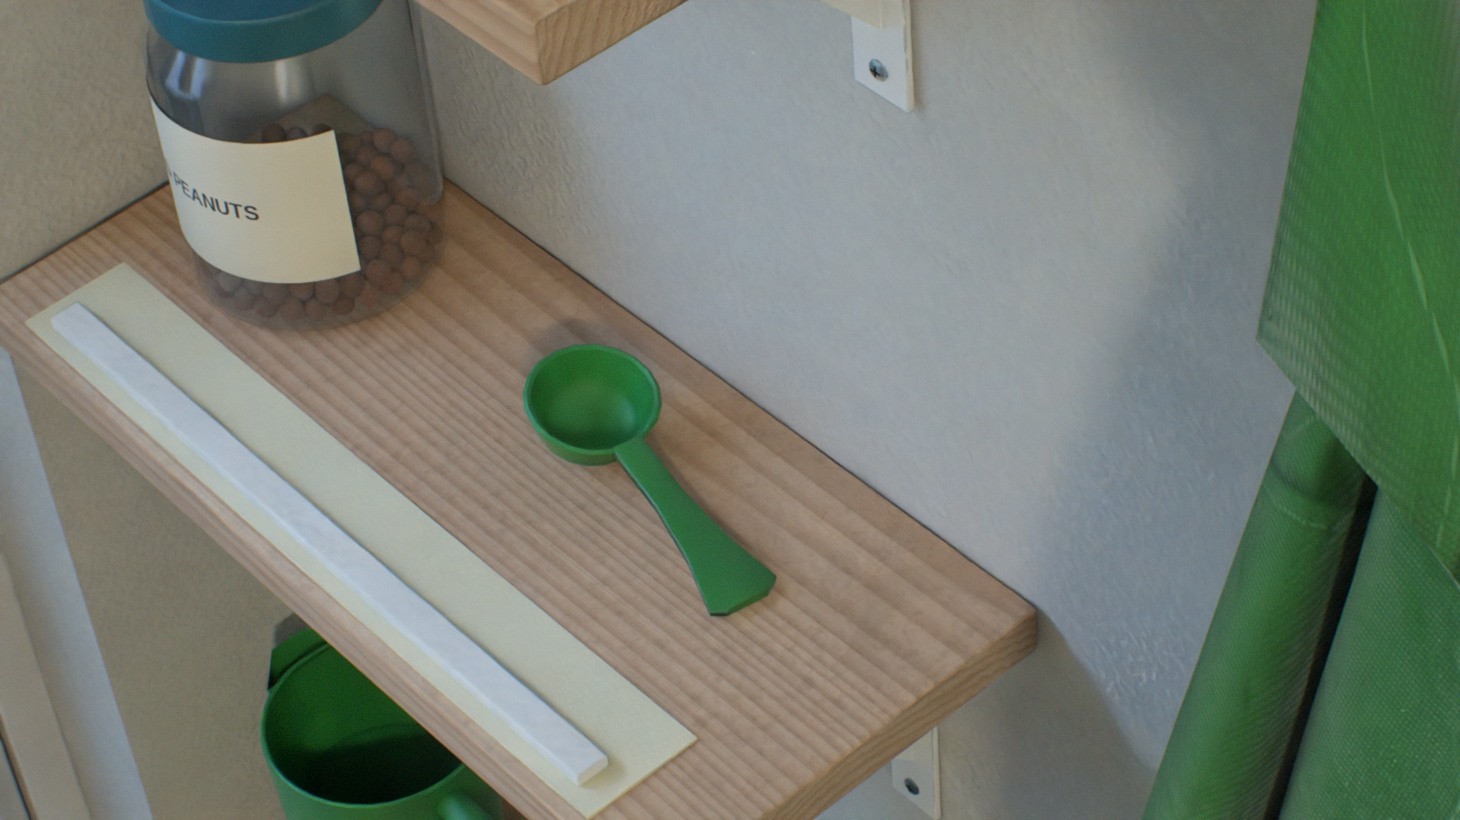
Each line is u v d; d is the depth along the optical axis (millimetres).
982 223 904
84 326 1098
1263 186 798
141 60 1135
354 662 1011
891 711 963
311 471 1048
